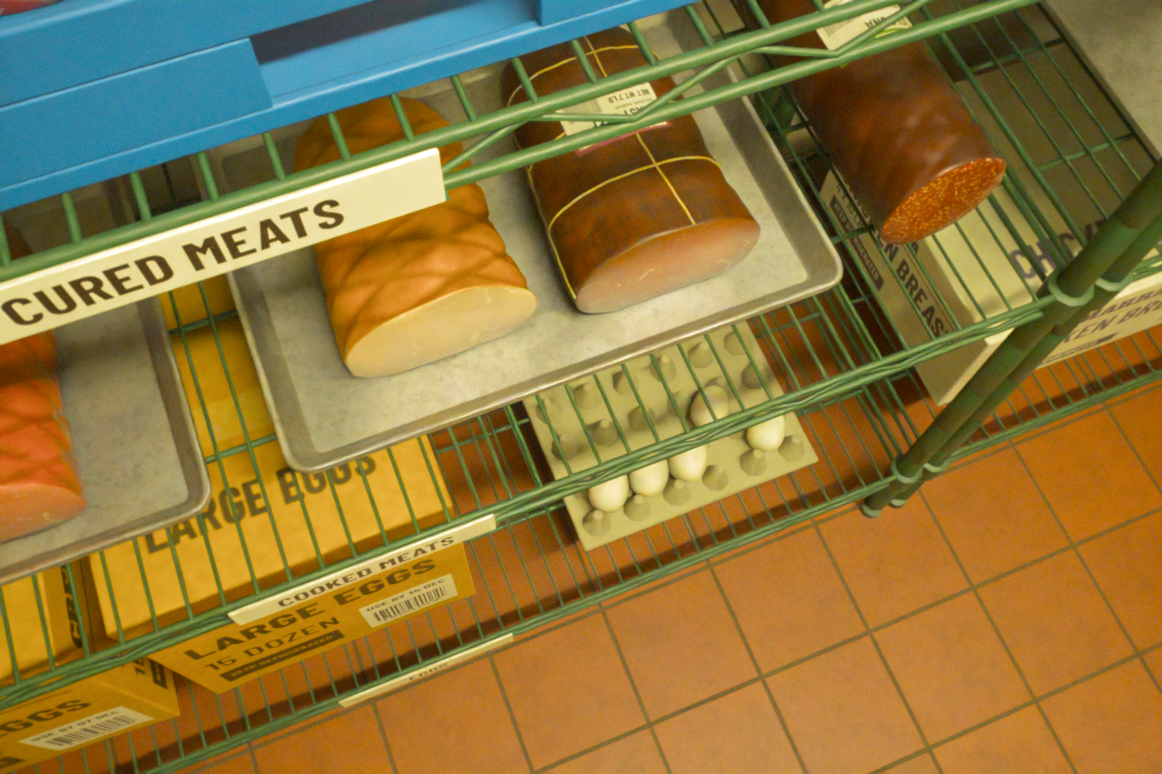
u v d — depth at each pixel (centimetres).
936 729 131.6
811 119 88.7
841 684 133.5
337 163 38.3
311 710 115.7
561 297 86.2
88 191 88.9
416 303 75.4
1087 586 139.2
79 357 83.2
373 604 108.4
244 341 97.5
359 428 81.3
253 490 91.8
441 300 75.6
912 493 137.7
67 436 76.3
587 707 131.8
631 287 82.9
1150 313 129.2
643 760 129.4
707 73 41.9
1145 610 138.1
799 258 88.1
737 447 127.8
